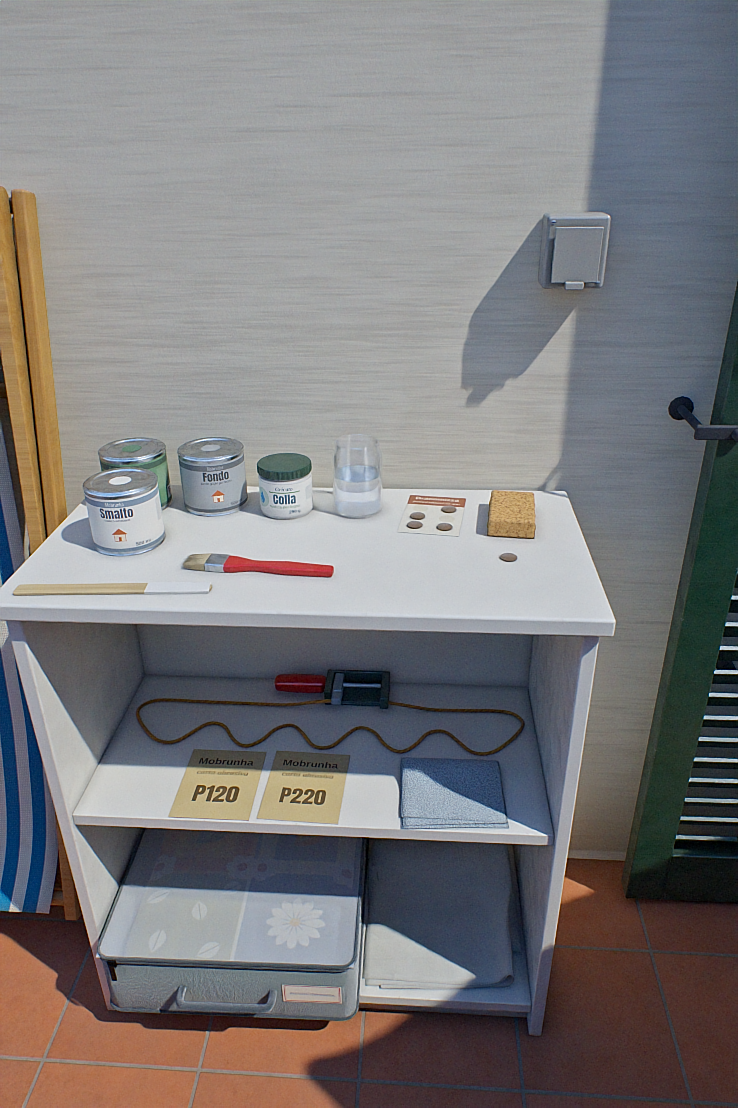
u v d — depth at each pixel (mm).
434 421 1201
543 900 1170
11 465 1283
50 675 1059
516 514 1091
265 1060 1258
